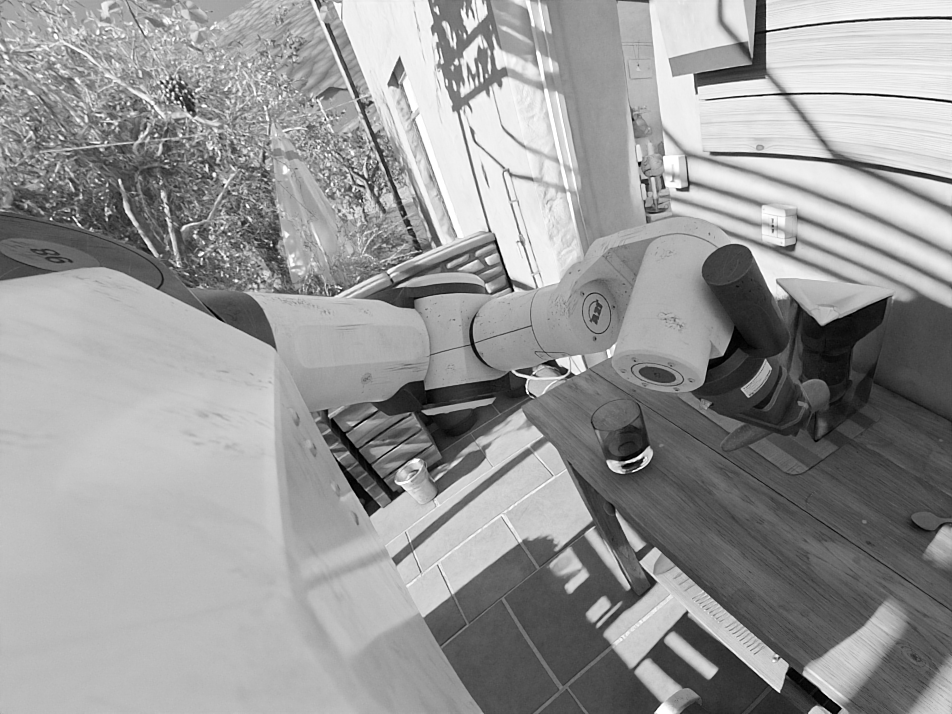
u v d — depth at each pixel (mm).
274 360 83
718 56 530
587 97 1221
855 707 482
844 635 541
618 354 245
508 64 942
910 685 497
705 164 802
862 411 832
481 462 1985
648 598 1512
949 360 752
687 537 638
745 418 445
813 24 445
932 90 430
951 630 543
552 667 1327
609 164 1494
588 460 747
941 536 642
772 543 632
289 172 1795
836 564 610
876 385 898
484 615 1436
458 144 1549
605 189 1562
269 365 77
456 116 1378
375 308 232
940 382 798
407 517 1744
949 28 354
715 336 274
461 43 978
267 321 147
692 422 811
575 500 1809
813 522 658
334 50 1807
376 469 1668
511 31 868
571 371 2314
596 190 1536
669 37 536
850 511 672
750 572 601
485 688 1256
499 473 1928
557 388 907
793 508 675
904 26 382
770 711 1265
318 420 1318
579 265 272
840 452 758
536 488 1863
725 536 640
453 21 913
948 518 651
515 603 1477
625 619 1456
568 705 1247
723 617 1287
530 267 1741
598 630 1424
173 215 1424
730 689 1308
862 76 470
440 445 2090
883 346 838
